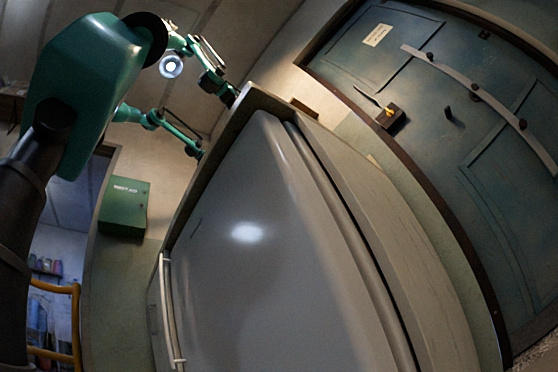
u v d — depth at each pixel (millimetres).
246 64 1854
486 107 408
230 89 713
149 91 1746
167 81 1738
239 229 276
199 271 371
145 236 1200
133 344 736
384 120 759
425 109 633
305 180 227
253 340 208
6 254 82
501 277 320
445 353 138
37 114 158
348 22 1021
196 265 388
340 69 1041
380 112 813
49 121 181
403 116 706
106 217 967
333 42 1107
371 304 152
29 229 139
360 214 227
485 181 425
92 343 587
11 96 534
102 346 615
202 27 1402
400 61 722
